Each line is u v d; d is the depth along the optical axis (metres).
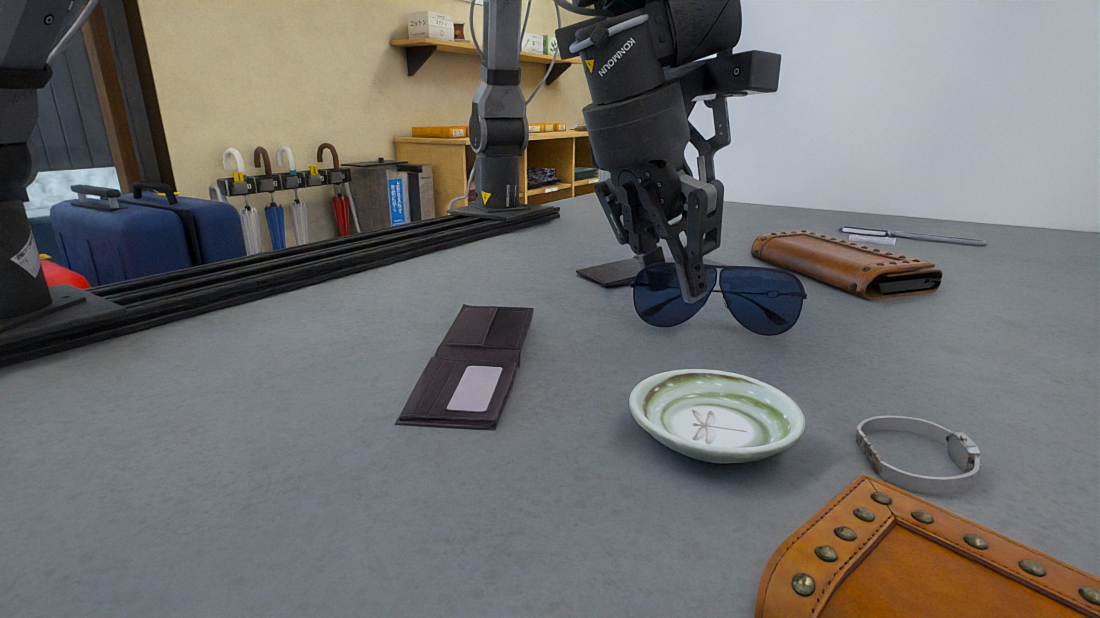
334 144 2.337
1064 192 0.920
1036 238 0.869
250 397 0.385
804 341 0.480
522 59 3.164
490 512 0.275
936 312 0.549
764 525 0.267
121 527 0.265
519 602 0.225
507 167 0.918
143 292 0.538
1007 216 0.968
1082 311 0.552
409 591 0.230
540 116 3.509
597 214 1.065
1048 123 0.909
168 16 1.767
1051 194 0.930
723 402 0.358
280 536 0.259
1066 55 0.877
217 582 0.234
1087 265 0.717
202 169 1.929
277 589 0.231
